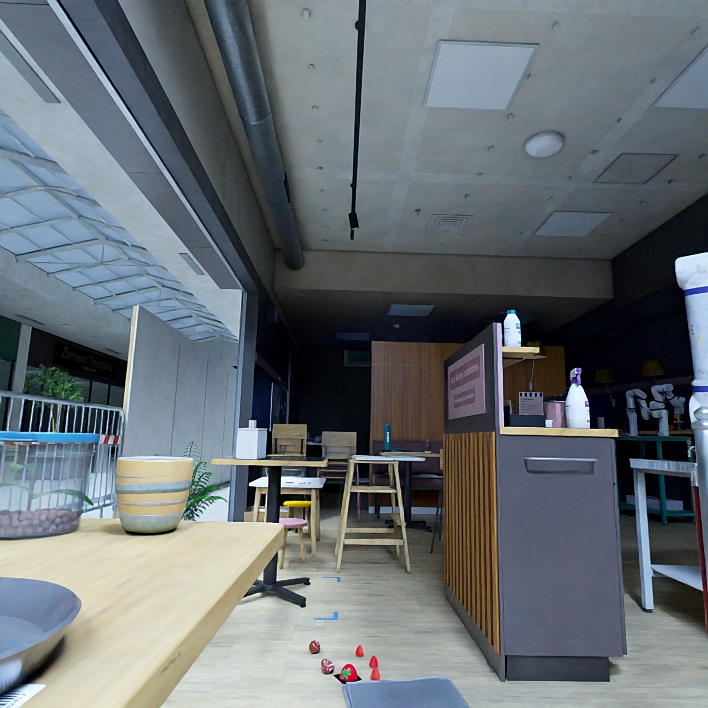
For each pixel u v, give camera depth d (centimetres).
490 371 205.4
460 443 250.4
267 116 349.7
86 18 192.2
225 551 50.6
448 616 248.4
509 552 188.9
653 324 696.2
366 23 297.2
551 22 293.4
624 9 283.4
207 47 318.3
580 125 387.2
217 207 366.0
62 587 29.9
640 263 596.1
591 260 662.6
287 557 363.8
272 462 259.2
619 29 297.2
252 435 264.6
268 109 346.7
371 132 402.2
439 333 890.6
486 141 410.6
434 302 693.5
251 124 350.0
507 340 210.7
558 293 653.8
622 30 297.9
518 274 656.5
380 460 346.8
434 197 506.6
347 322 823.5
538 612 185.7
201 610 33.2
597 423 786.1
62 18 191.9
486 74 333.8
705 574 124.7
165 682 26.3
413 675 184.9
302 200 519.6
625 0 277.7
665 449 664.3
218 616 36.2
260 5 286.5
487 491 201.6
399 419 618.2
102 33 199.2
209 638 34.1
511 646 183.5
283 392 794.1
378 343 633.3
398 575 322.1
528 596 186.5
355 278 649.1
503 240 609.8
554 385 630.9
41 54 217.7
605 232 580.2
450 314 756.5
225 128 382.9
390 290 647.8
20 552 48.1
